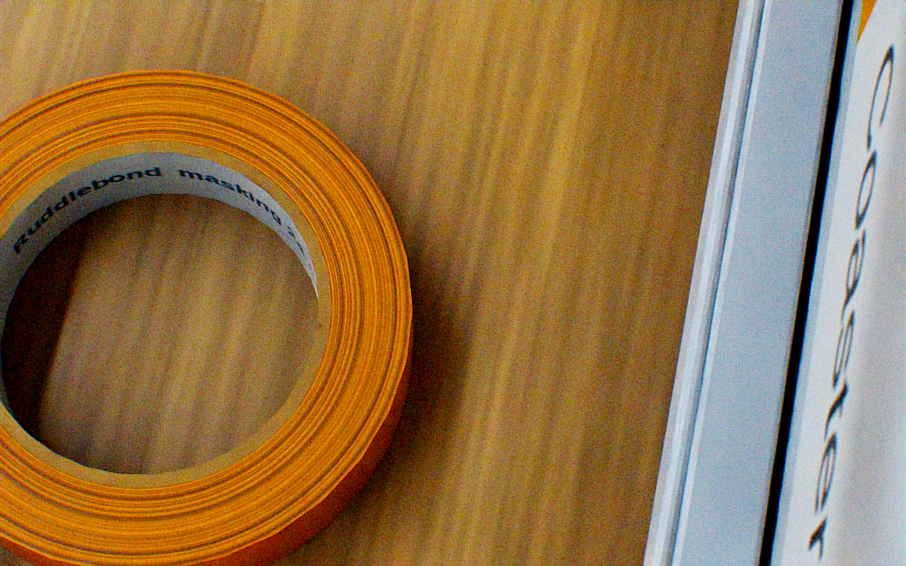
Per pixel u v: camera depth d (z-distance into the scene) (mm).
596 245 466
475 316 460
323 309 434
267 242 465
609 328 459
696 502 299
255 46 483
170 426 449
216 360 455
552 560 440
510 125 477
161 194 469
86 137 448
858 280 246
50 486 420
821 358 266
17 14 485
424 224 467
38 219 451
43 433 449
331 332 432
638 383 454
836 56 342
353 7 487
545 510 444
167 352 456
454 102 479
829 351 260
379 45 484
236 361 455
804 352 307
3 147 447
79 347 456
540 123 477
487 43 484
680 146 475
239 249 465
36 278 462
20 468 421
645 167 473
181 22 485
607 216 469
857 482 79
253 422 450
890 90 250
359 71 481
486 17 487
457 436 449
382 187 471
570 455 448
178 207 468
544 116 478
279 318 459
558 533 442
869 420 79
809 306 312
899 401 73
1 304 453
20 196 443
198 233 466
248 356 456
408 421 451
